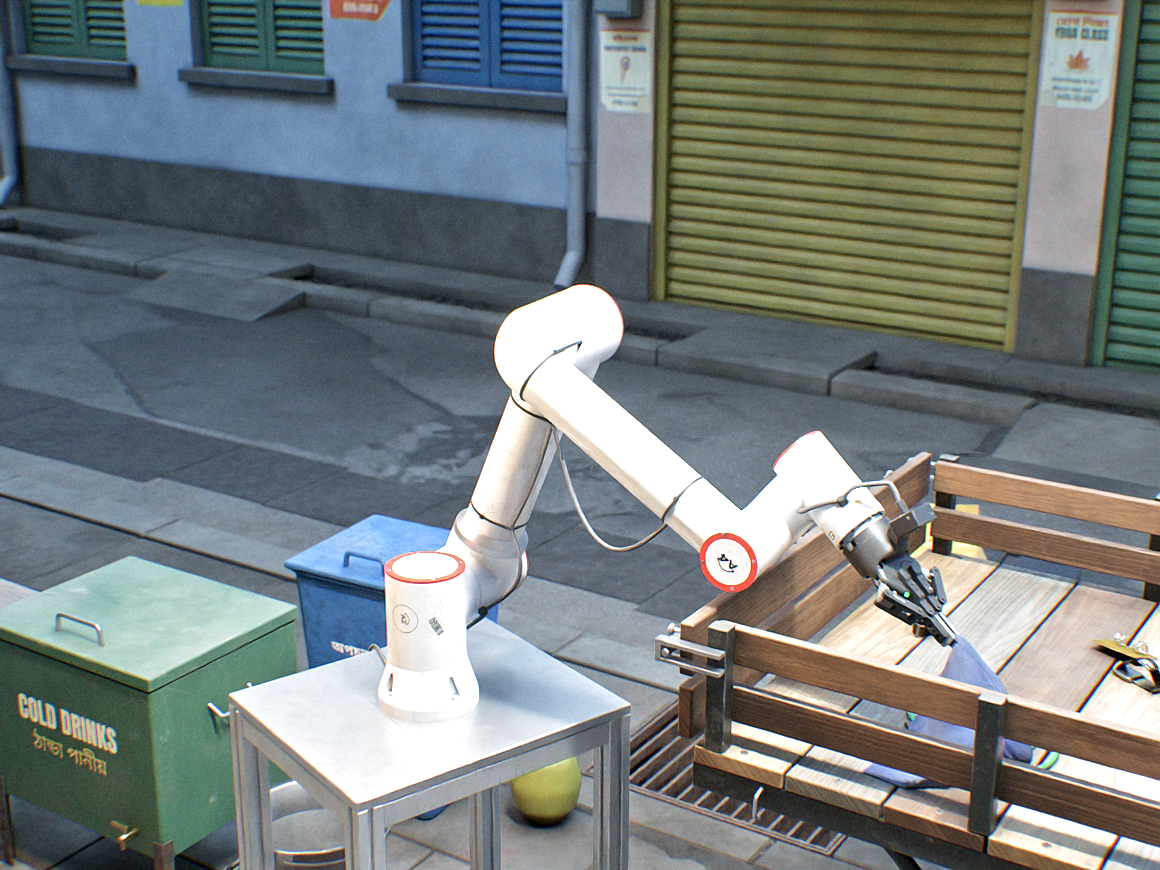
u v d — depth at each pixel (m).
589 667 4.019
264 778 2.398
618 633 4.209
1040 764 2.013
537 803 3.251
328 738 2.241
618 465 2.055
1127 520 2.457
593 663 4.027
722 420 6.034
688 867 3.167
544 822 3.293
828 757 2.010
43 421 5.954
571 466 5.508
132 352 6.930
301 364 6.760
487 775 2.210
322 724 2.280
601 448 2.060
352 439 5.780
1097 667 2.261
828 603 2.365
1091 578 4.588
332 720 2.292
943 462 2.609
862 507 2.022
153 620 3.000
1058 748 1.788
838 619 4.304
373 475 5.403
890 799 1.914
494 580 2.370
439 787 2.161
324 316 7.591
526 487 2.316
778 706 1.980
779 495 2.077
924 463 2.626
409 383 6.491
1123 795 1.763
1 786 3.101
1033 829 1.853
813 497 2.044
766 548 2.021
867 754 1.927
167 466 5.469
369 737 2.245
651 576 4.572
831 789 1.939
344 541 3.370
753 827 3.313
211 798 2.957
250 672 2.991
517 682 2.411
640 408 6.177
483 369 6.704
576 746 2.303
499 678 2.423
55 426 5.896
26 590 3.380
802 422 6.017
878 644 2.328
